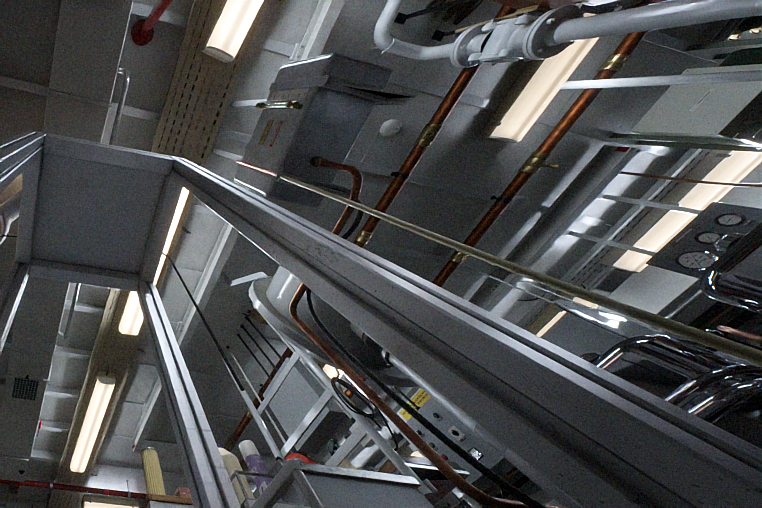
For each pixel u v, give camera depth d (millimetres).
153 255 736
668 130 1587
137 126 1849
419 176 1911
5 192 2010
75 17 1374
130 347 2395
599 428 109
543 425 125
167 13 1553
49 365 2239
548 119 1780
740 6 787
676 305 2069
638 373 478
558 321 1728
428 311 164
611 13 986
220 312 2344
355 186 767
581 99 1678
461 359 153
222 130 1787
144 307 698
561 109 1771
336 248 230
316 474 966
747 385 401
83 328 2481
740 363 430
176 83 1637
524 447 125
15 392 2348
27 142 470
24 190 667
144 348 2485
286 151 906
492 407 135
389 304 184
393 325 181
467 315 157
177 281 2225
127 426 2879
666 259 1710
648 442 100
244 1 1330
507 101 1713
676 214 1878
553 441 118
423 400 2010
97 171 689
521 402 132
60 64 1449
